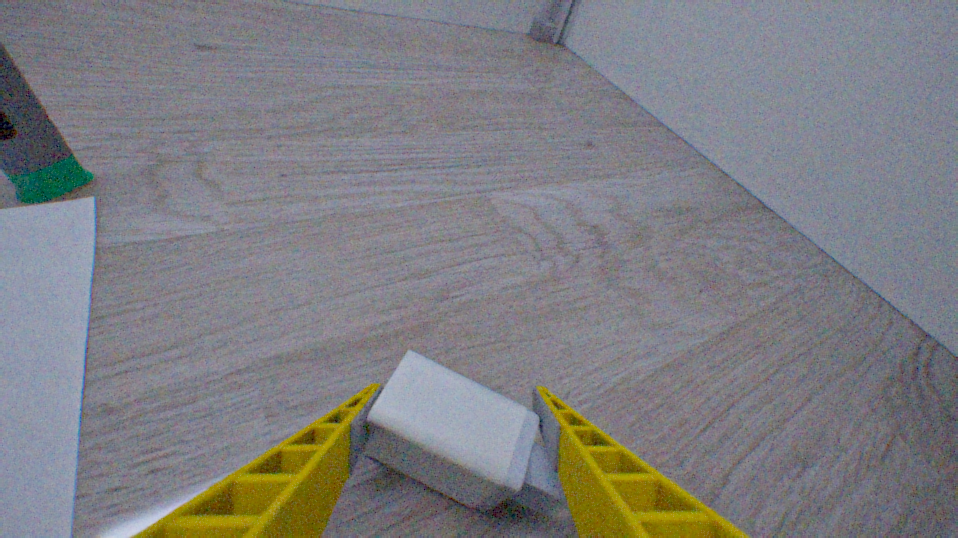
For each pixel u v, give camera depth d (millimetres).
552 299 243
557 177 344
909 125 326
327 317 191
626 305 258
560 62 567
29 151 176
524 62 523
